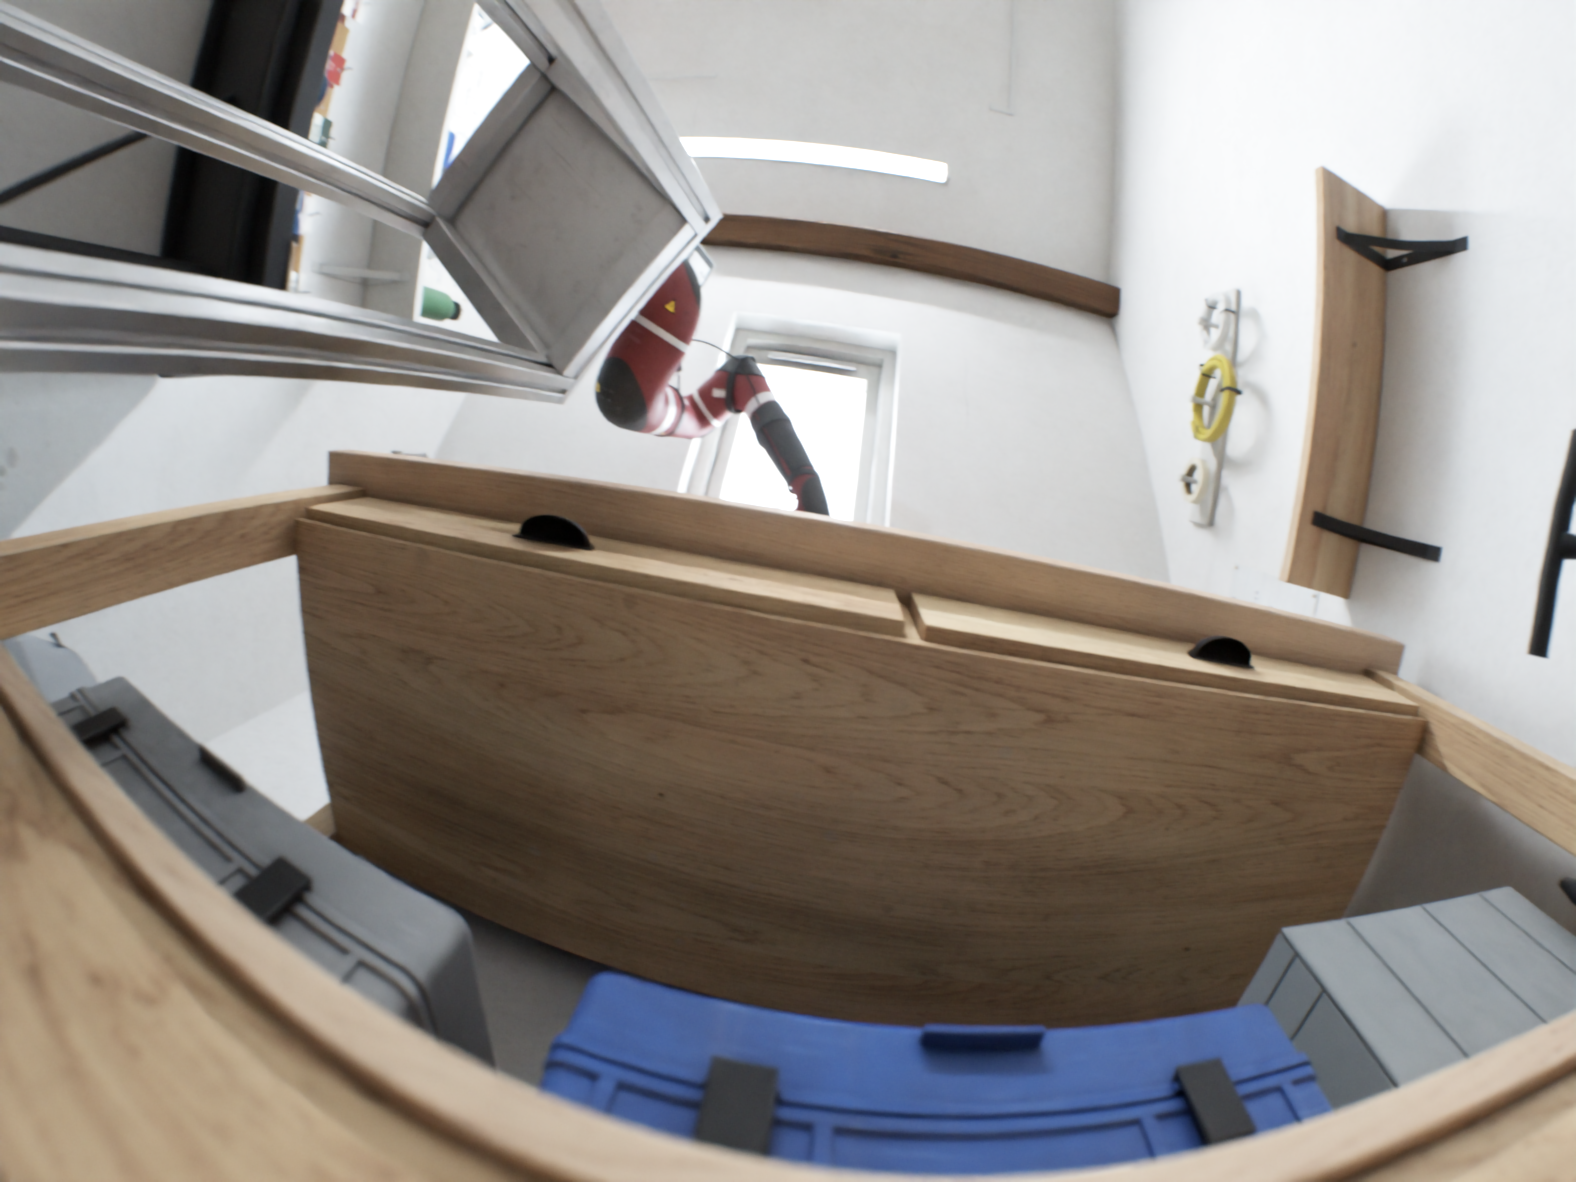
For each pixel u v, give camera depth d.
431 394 1.489
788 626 0.489
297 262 0.875
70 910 0.067
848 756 0.507
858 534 0.603
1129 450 1.574
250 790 0.233
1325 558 0.704
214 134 0.265
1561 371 0.273
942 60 1.779
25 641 0.304
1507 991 0.131
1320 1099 0.126
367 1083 0.081
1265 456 0.987
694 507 0.618
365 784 0.604
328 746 0.603
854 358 1.840
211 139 0.263
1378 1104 0.069
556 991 0.624
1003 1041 0.192
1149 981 0.527
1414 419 0.554
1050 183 1.836
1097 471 1.532
